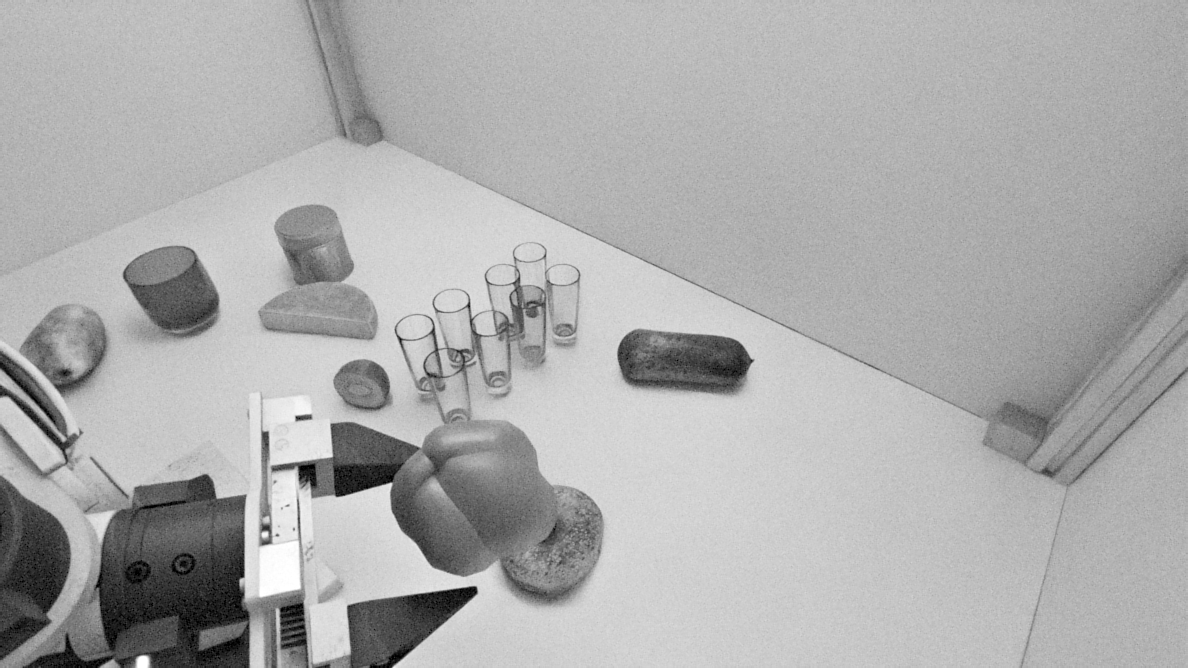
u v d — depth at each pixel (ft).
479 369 2.224
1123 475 1.522
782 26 1.786
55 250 2.736
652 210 2.520
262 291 2.543
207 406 2.088
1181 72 1.299
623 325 2.401
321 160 3.382
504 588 1.635
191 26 2.770
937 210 1.792
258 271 2.643
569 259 2.717
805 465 1.927
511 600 1.611
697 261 2.516
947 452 1.965
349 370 1.972
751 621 1.574
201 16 2.783
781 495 1.847
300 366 2.229
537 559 1.577
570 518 1.679
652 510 1.808
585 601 1.610
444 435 0.870
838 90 1.784
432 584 1.641
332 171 3.291
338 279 2.576
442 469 0.854
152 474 1.886
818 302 2.243
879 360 2.211
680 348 2.075
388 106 3.343
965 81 1.568
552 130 2.635
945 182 1.735
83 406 2.084
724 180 2.213
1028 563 1.690
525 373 2.210
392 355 2.273
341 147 3.497
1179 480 1.244
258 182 3.203
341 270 2.569
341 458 0.979
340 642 0.783
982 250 1.772
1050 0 1.373
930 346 2.049
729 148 2.126
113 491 1.267
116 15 2.537
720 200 2.273
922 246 1.880
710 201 2.305
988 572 1.671
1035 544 1.731
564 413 2.076
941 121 1.655
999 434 1.925
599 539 1.689
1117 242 1.546
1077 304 1.686
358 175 3.260
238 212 2.989
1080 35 1.373
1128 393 1.632
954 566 1.683
